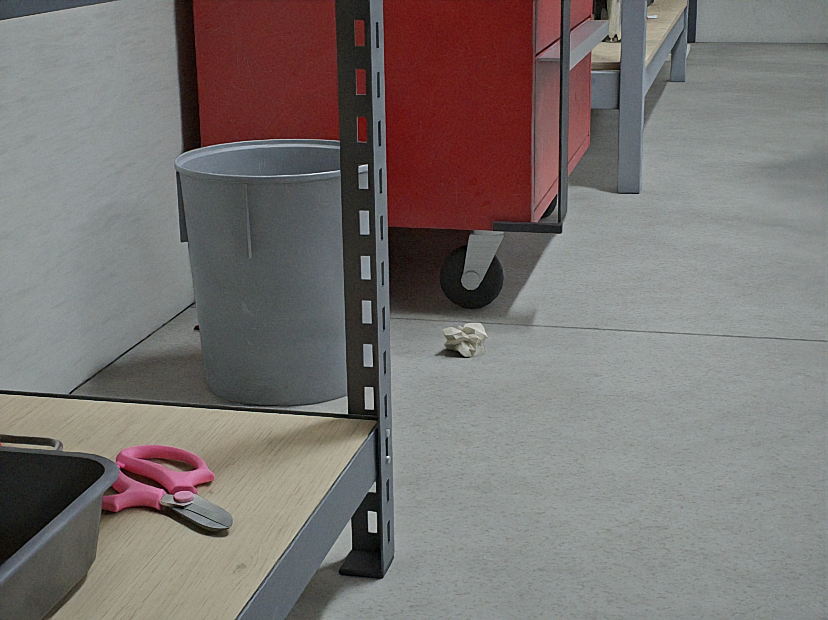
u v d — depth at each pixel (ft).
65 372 5.392
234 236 5.036
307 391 5.233
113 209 5.730
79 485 3.055
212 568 3.033
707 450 4.764
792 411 5.108
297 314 5.119
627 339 5.963
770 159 9.908
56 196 5.250
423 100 6.050
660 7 12.895
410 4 5.947
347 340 3.859
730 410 5.128
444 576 3.912
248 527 3.228
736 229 7.872
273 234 5.005
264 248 5.024
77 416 3.943
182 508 3.283
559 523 4.230
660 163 9.829
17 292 5.003
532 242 7.655
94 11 5.476
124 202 5.828
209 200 5.041
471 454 4.763
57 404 4.040
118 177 5.760
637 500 4.381
